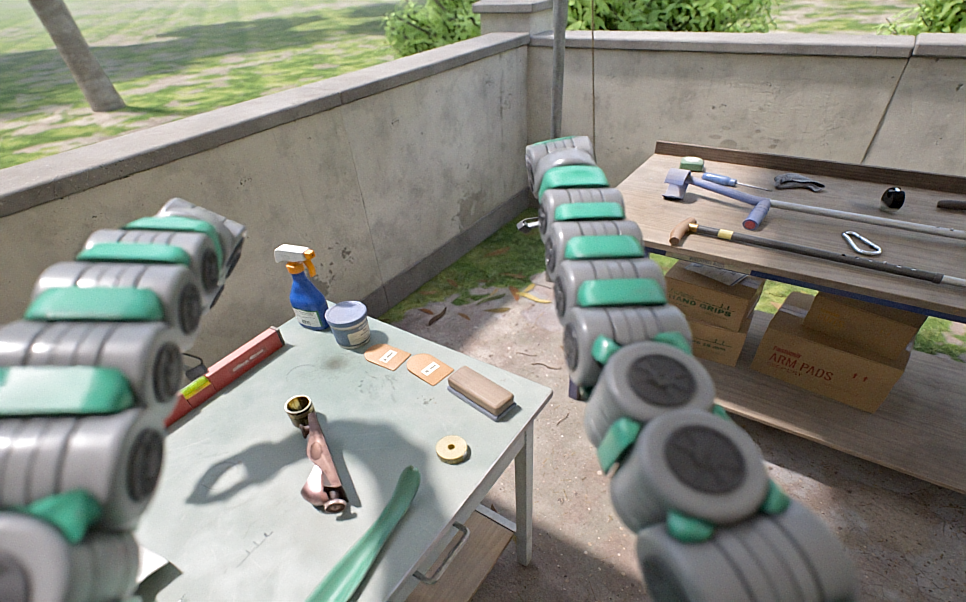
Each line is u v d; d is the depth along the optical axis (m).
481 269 2.676
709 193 1.501
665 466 0.375
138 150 1.320
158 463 0.364
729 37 2.187
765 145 2.297
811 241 1.239
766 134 2.269
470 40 2.495
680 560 0.343
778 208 1.335
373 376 1.003
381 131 2.001
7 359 0.335
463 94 2.339
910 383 1.563
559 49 1.825
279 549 0.721
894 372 1.373
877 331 1.384
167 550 0.731
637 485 0.392
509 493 1.575
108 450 0.311
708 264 1.265
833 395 1.524
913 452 1.364
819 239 1.244
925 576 1.299
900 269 1.077
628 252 0.552
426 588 1.196
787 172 1.588
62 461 0.306
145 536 0.752
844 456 1.602
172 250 0.450
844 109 2.061
